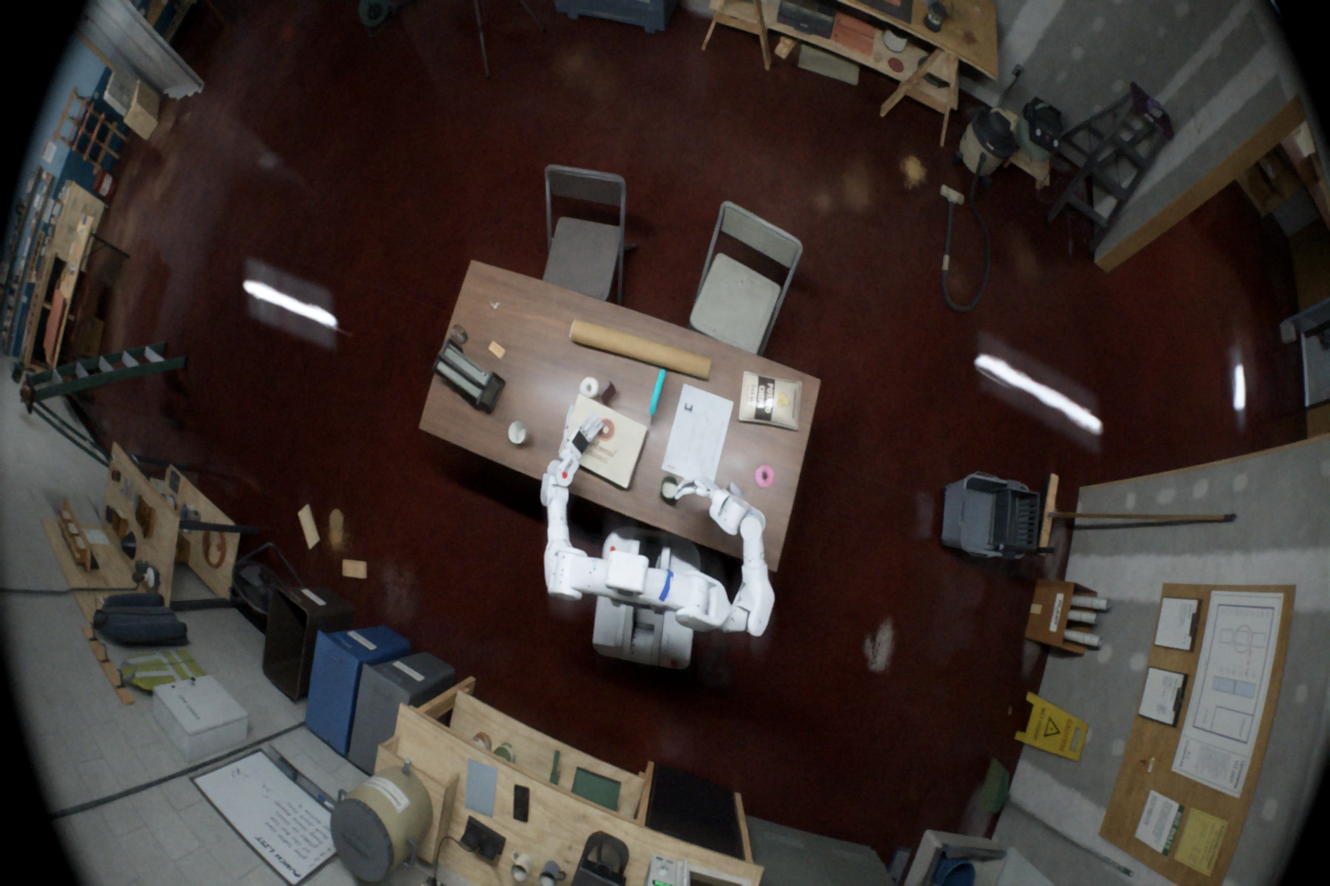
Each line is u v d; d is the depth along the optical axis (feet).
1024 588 9.739
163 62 12.907
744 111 11.021
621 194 8.415
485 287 8.135
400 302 10.729
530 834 6.700
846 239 10.628
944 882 8.764
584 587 5.665
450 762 6.834
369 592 10.055
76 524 5.796
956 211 10.676
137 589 6.942
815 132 10.932
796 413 7.653
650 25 11.060
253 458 10.454
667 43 11.297
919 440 10.140
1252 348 10.155
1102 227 9.664
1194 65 5.735
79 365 7.099
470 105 11.260
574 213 10.822
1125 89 7.822
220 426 10.584
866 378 10.298
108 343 11.181
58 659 3.454
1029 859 7.608
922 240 10.604
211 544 9.512
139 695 4.863
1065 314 10.369
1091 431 10.054
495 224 10.854
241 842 4.378
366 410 10.483
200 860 3.538
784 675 9.724
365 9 10.900
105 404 10.907
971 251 10.563
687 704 9.709
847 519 10.013
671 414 7.839
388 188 11.083
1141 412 10.062
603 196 8.571
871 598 9.836
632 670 9.803
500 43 11.467
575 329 7.726
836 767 9.485
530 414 7.890
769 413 7.591
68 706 3.107
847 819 9.348
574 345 7.987
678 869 6.355
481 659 9.873
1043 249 10.555
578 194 8.642
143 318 11.153
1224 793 3.539
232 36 12.456
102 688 4.126
